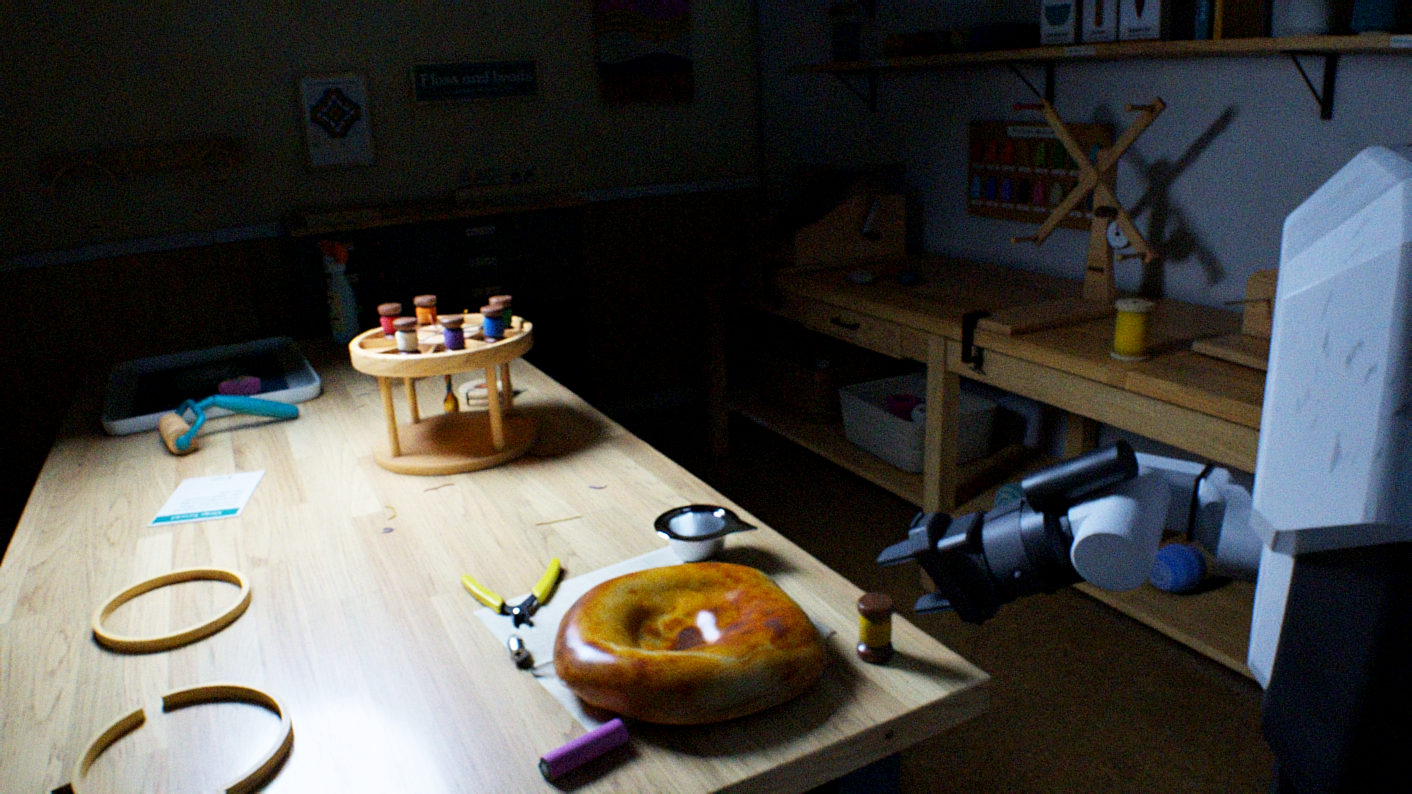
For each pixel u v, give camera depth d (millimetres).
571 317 3581
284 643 837
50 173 2829
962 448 2799
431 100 3367
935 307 2423
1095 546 750
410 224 3080
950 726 742
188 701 750
